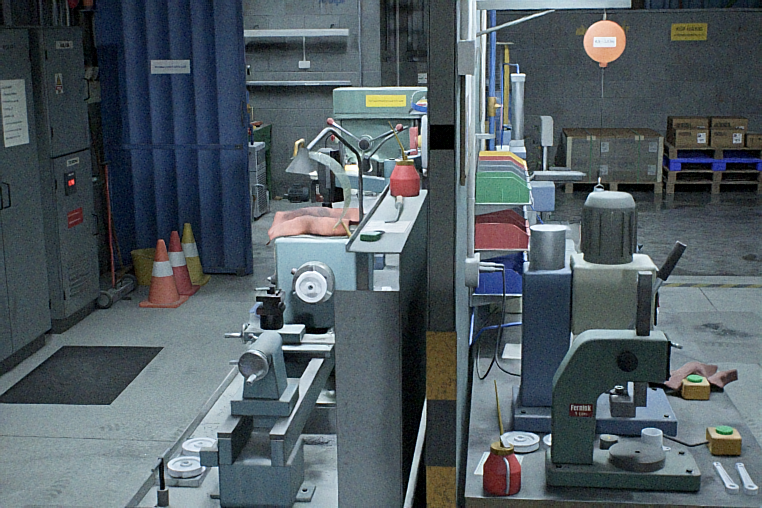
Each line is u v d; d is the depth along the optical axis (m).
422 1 7.708
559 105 12.986
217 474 2.600
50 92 6.288
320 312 3.201
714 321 6.704
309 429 3.114
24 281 5.972
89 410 5.240
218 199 8.039
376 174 11.701
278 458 2.346
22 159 5.927
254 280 7.965
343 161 4.356
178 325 6.755
